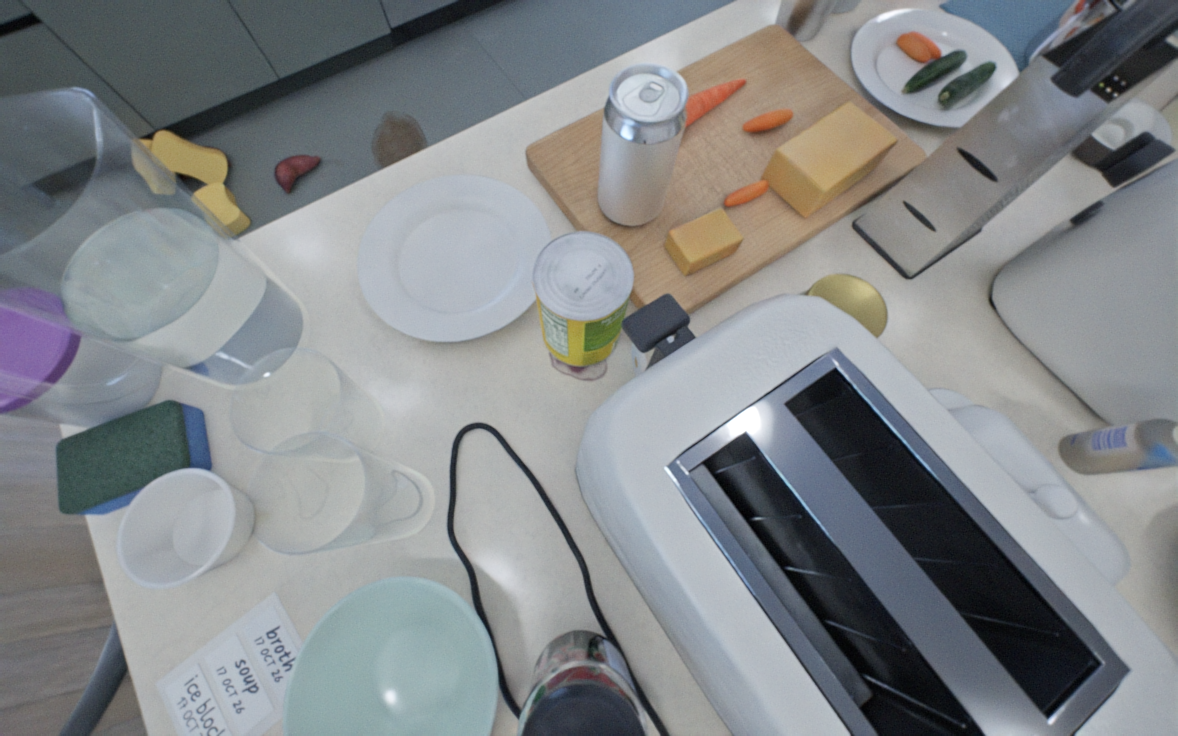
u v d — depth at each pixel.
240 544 0.357
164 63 1.443
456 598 0.302
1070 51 0.345
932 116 0.503
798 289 0.450
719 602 0.187
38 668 0.533
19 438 0.591
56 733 0.563
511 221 0.459
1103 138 0.482
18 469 0.564
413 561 0.367
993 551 0.197
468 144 0.510
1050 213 0.481
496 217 0.467
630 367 0.422
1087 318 0.369
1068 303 0.376
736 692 0.189
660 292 0.424
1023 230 0.474
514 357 0.425
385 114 1.735
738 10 0.584
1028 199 0.487
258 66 1.588
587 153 0.478
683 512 0.198
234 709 0.331
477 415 0.407
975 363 0.425
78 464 0.360
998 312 0.435
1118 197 0.375
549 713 0.225
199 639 0.348
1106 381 0.380
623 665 0.297
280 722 0.331
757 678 0.178
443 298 0.438
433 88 1.781
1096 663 0.181
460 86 1.785
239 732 0.328
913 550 0.246
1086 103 0.292
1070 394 0.415
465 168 0.499
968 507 0.198
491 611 0.355
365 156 1.668
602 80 0.543
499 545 0.371
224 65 1.533
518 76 1.803
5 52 1.242
